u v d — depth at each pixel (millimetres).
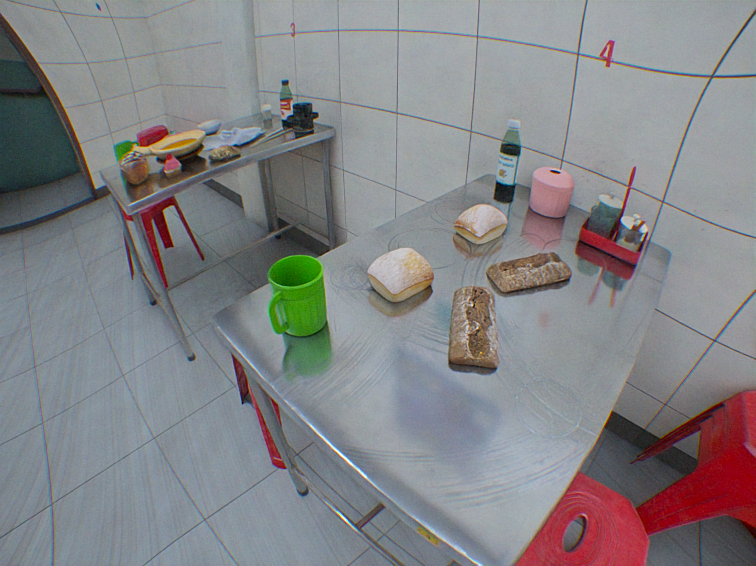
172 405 1318
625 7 657
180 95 2632
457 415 491
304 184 1912
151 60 2732
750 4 560
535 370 548
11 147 3108
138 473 1066
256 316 640
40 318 1660
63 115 2425
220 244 2227
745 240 687
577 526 952
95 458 1085
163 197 1110
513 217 919
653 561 855
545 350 578
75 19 2262
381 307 661
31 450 1094
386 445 457
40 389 1300
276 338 601
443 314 647
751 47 573
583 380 526
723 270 745
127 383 1377
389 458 443
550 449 440
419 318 640
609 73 750
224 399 1365
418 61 1126
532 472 417
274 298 537
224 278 1961
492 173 1151
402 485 413
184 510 988
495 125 1062
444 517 379
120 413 1253
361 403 508
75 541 888
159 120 3080
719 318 792
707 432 746
